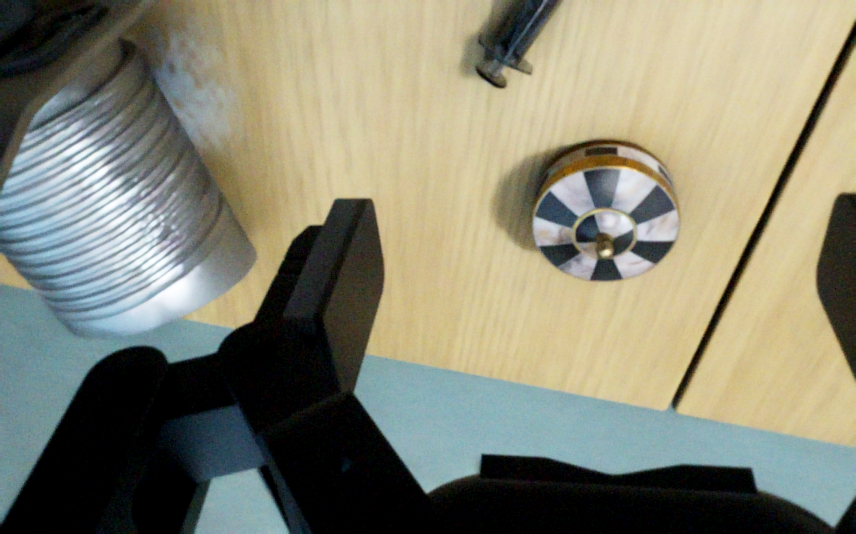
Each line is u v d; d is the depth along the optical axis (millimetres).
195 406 104
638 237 344
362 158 377
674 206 334
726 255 375
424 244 406
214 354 112
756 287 385
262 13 335
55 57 282
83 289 325
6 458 479
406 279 426
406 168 376
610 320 418
